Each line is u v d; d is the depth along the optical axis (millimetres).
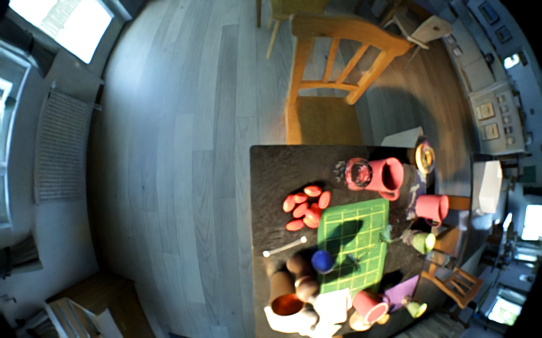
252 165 412
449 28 426
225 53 1223
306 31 356
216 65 1215
